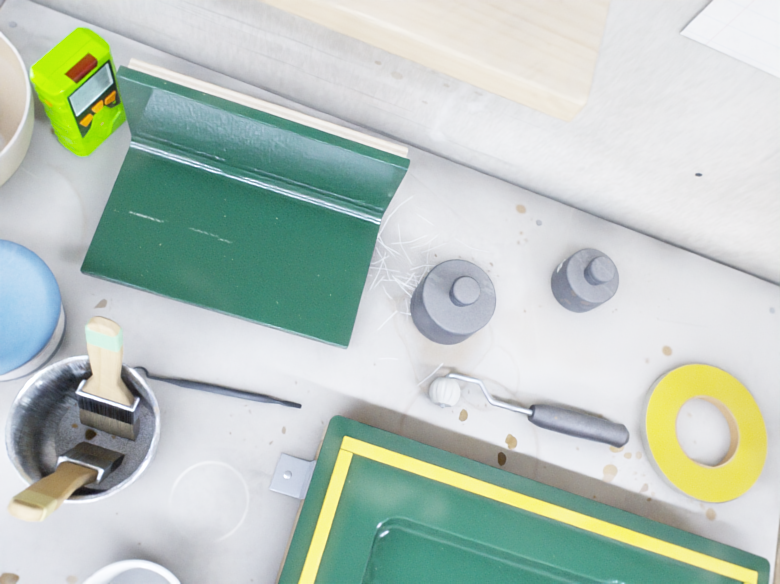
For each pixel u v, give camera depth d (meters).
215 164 0.757
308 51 0.753
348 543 0.648
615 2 0.578
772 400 0.859
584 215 0.876
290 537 0.692
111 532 0.676
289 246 0.756
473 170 0.861
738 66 0.602
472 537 0.672
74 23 0.808
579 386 0.813
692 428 0.828
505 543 0.676
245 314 0.727
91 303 0.729
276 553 0.700
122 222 0.727
